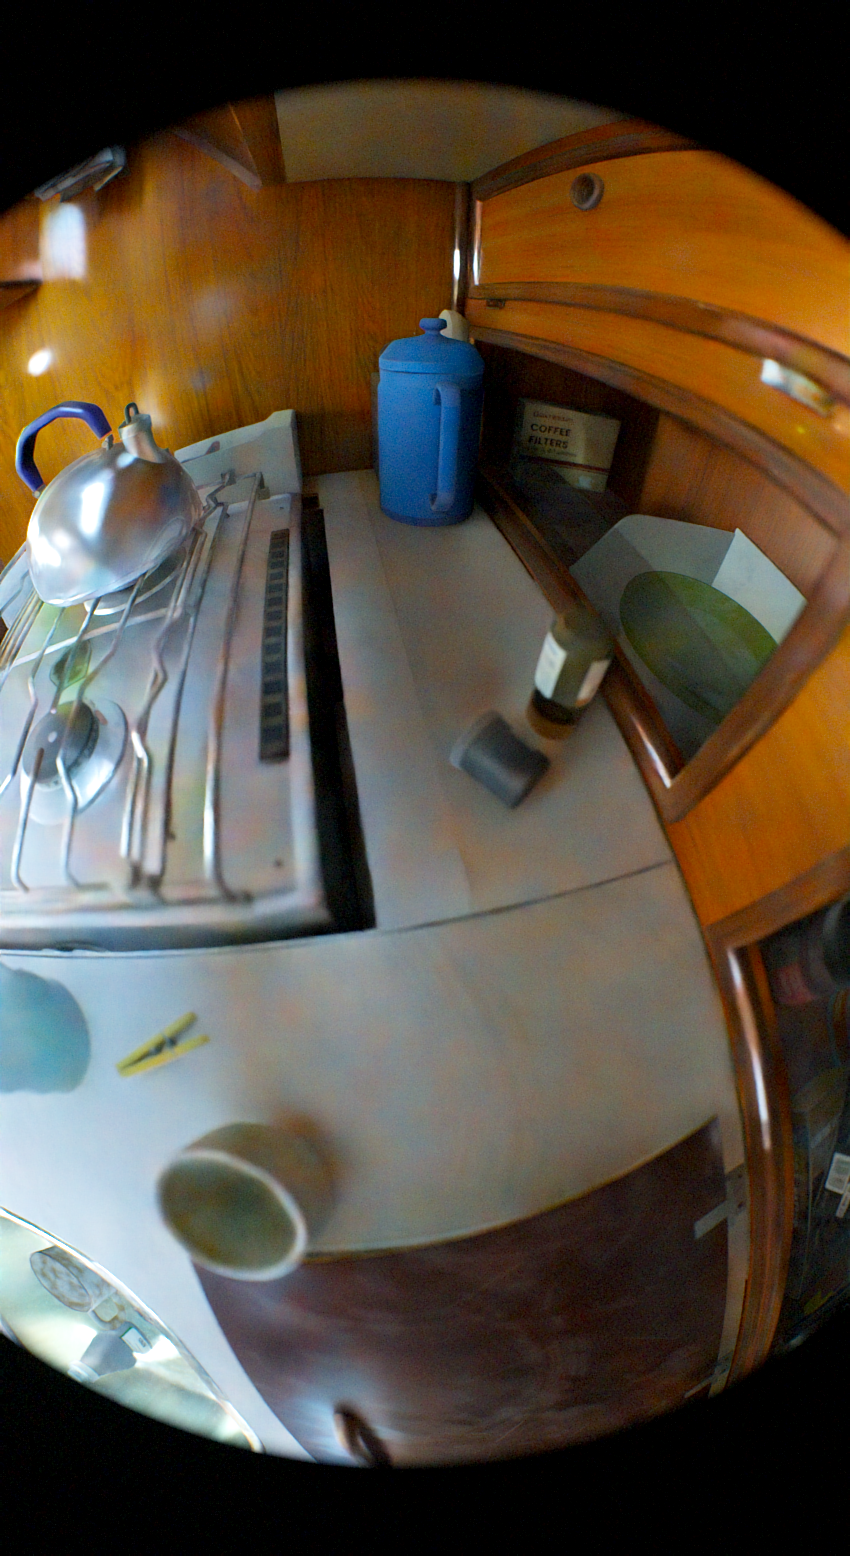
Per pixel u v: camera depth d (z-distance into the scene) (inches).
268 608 14.03
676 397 6.01
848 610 4.22
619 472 21.55
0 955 8.74
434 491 17.55
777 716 6.73
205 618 14.24
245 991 9.24
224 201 5.90
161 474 12.11
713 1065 7.92
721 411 5.09
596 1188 5.99
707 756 8.69
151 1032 8.44
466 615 15.86
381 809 11.79
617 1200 5.75
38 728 10.49
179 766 11.08
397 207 8.45
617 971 9.53
